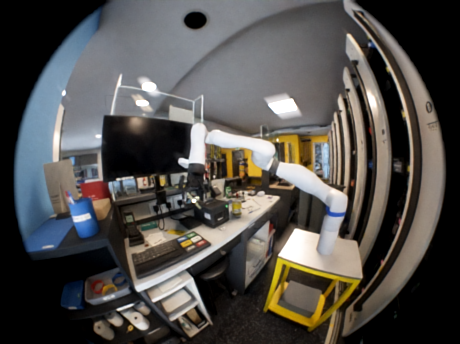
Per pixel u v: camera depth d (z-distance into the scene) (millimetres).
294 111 2692
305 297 486
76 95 536
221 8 308
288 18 377
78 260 158
